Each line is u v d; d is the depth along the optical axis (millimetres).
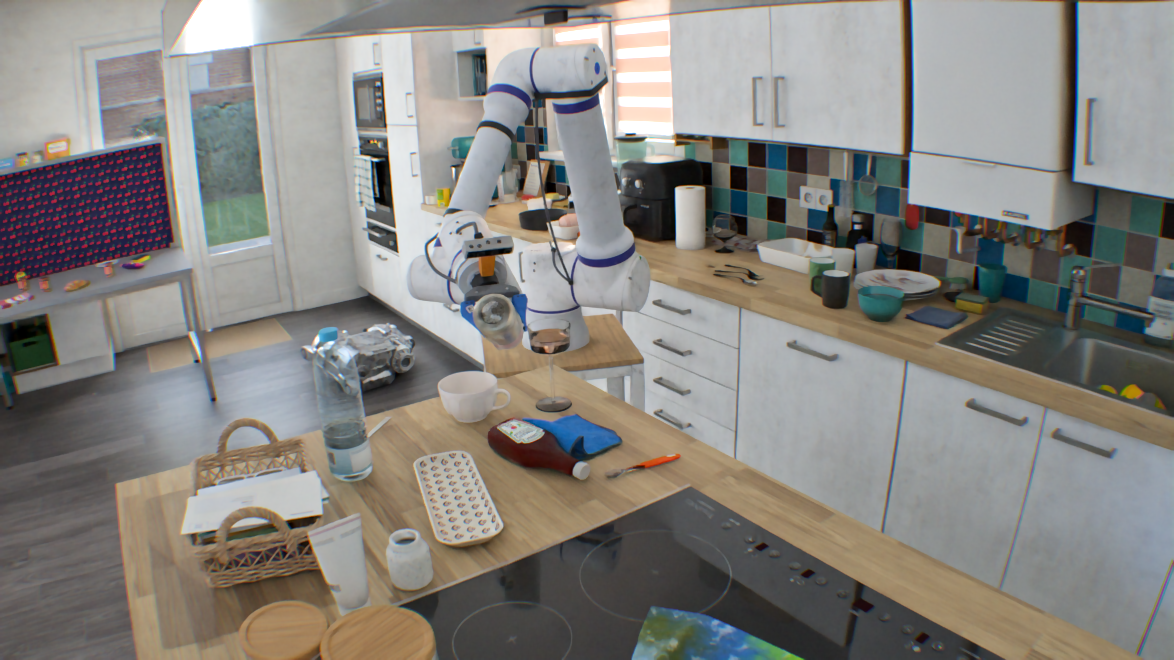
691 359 2525
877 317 1927
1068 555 1450
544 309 2124
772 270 2484
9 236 3569
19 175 3533
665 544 1063
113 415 3661
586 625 901
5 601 2072
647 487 1228
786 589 939
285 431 3484
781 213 2816
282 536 970
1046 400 1449
